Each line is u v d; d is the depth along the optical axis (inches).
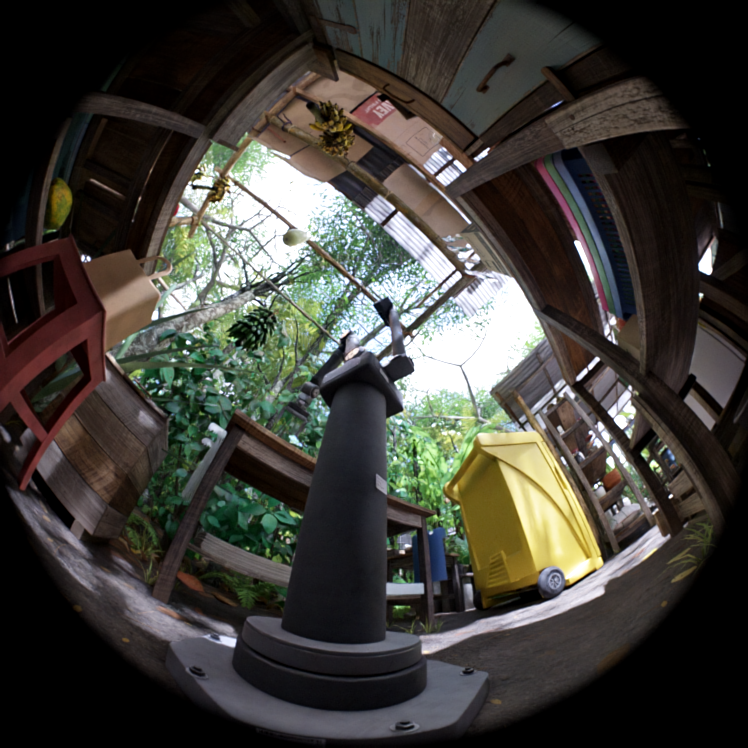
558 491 39.80
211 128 12.70
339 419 20.87
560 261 24.42
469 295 69.05
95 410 12.51
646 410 8.70
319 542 10.55
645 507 18.89
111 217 14.87
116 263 11.65
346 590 7.84
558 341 28.95
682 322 6.63
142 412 18.97
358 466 16.07
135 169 12.80
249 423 30.59
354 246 260.73
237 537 40.91
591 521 32.77
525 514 36.43
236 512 43.39
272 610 28.04
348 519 12.07
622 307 11.86
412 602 27.88
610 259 10.13
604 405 109.90
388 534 47.95
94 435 11.02
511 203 21.52
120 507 11.37
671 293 5.95
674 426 5.64
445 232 57.72
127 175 12.43
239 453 35.36
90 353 8.41
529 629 7.61
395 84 13.24
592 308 25.68
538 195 19.18
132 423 16.88
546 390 97.39
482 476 58.36
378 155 50.82
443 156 48.53
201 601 12.78
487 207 22.32
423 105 15.22
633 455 15.20
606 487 37.12
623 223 5.29
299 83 31.85
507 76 4.86
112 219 15.90
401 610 43.68
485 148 17.41
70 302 7.28
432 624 21.25
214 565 34.65
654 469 54.13
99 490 8.25
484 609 30.87
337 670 2.63
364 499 13.77
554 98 4.10
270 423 86.74
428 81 10.20
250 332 44.37
